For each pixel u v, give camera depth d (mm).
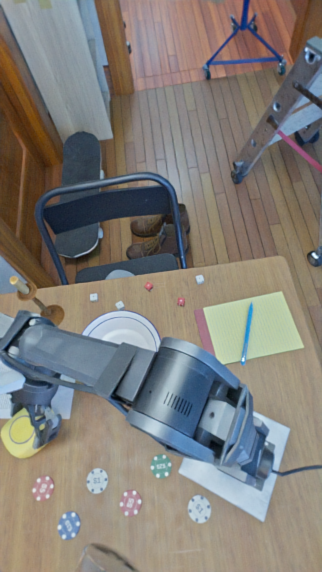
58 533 638
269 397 702
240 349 742
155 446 682
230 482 632
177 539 617
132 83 2252
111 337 776
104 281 854
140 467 669
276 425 665
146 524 630
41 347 442
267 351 735
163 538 619
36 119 1807
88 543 627
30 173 1809
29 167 1808
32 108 1754
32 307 841
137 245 1702
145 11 2677
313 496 626
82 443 697
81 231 1718
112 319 764
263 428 512
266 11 2528
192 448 302
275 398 700
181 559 605
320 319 1519
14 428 669
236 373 728
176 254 1691
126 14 2684
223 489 628
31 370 392
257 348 739
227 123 2097
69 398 736
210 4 2634
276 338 745
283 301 780
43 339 450
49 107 1920
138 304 818
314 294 1571
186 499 640
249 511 611
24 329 474
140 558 611
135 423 294
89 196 980
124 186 1957
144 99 2261
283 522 614
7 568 625
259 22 2484
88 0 1865
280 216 1772
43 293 855
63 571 614
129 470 669
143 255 1686
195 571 597
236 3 2605
